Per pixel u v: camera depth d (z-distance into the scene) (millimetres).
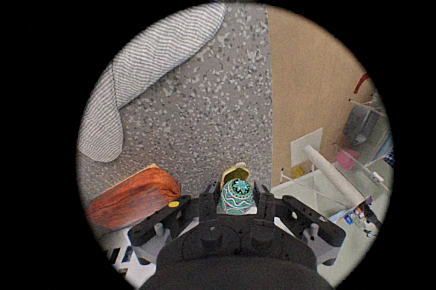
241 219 80
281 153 1513
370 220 802
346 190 1019
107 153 95
